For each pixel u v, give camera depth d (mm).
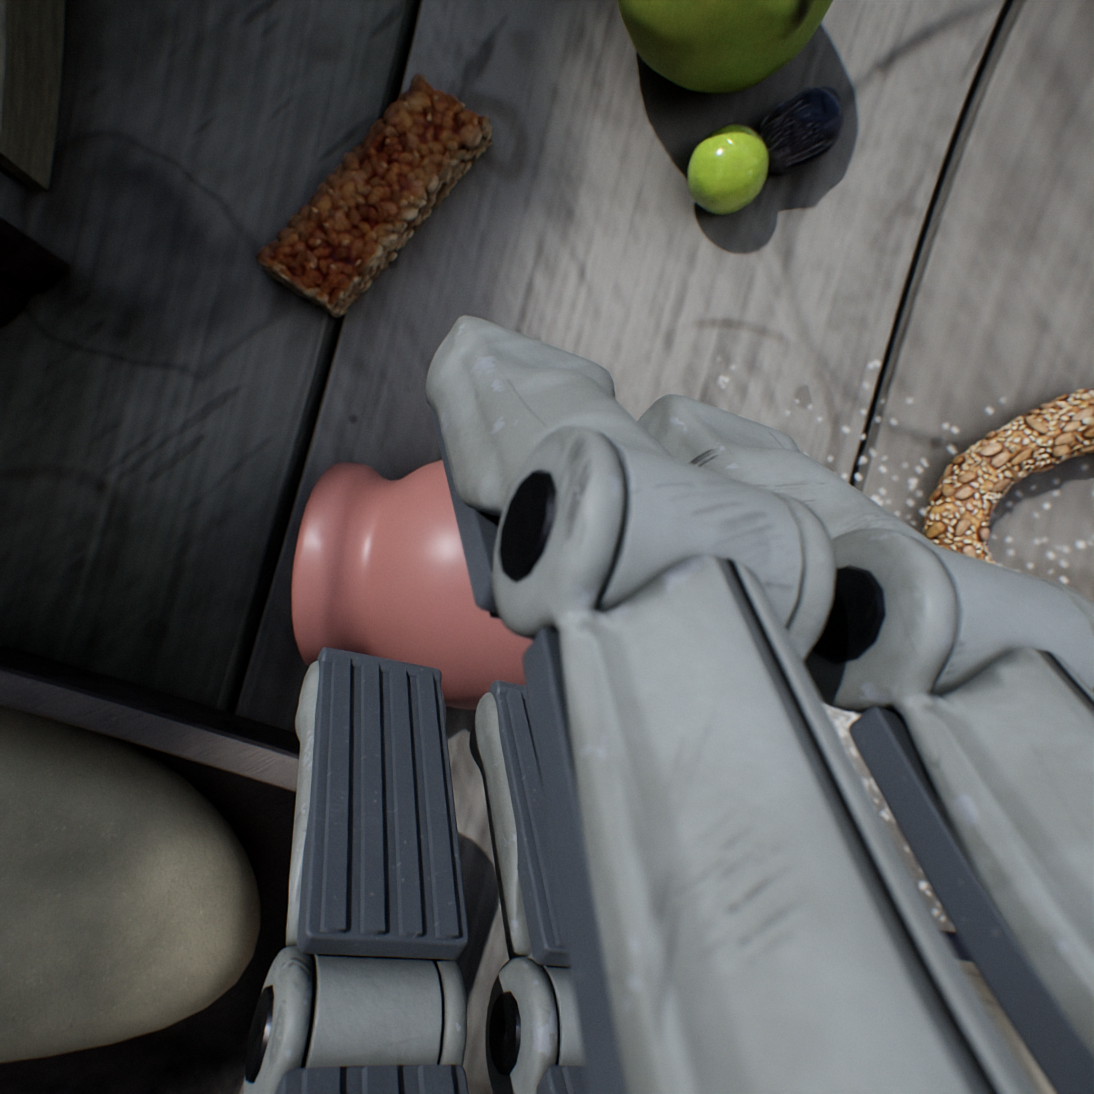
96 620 293
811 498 83
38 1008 226
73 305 295
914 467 296
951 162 305
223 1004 287
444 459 86
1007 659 62
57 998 226
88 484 294
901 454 296
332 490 232
